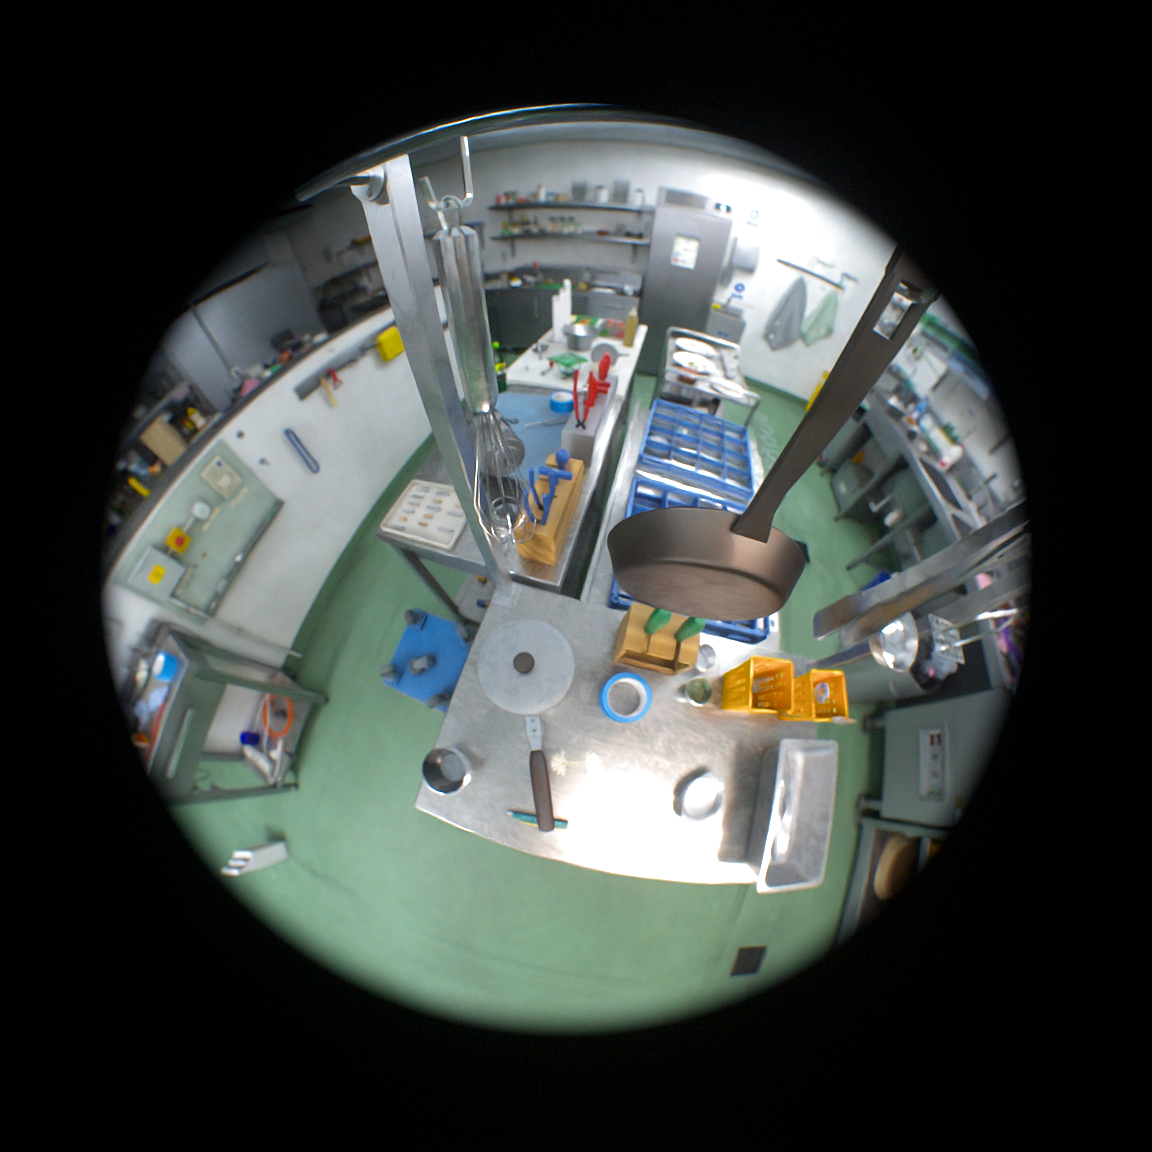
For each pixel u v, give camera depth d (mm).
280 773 971
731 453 1168
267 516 1074
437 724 1339
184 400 1803
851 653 479
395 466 1995
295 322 1900
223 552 878
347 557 1757
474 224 2119
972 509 970
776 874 356
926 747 771
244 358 1582
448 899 895
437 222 2084
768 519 187
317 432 1246
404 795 1146
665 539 232
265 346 1729
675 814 483
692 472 1070
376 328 1310
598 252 2335
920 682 896
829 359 2401
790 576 218
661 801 499
